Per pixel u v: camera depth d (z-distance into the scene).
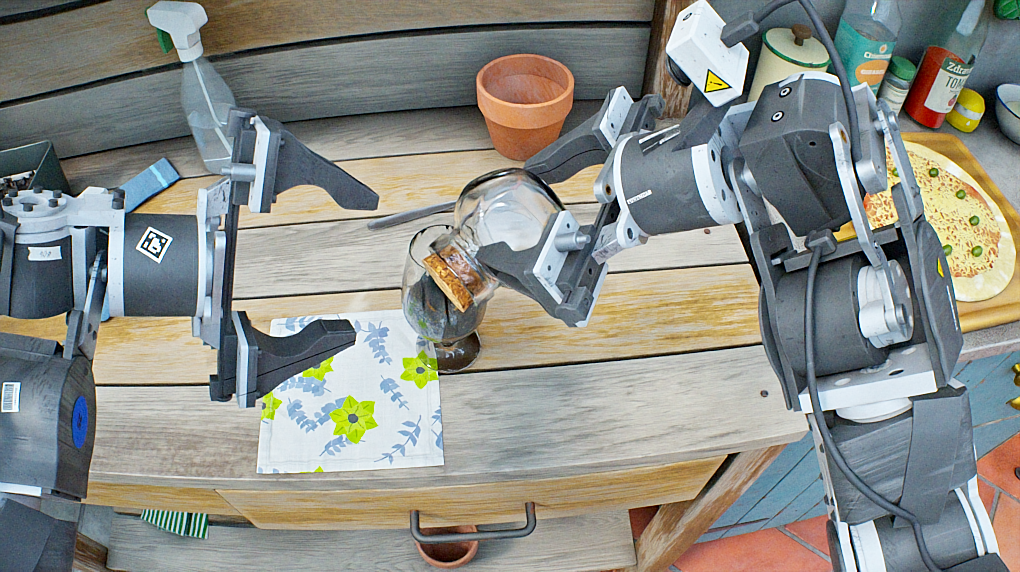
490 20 0.773
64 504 1.295
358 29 0.763
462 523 0.670
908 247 0.234
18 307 0.248
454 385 0.607
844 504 0.255
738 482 0.690
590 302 0.308
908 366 0.250
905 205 0.232
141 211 0.765
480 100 0.755
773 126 0.265
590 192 0.774
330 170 0.329
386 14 0.751
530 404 0.594
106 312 0.646
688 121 0.298
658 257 0.708
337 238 0.728
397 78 0.829
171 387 0.599
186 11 0.616
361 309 0.664
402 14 0.753
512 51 0.813
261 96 0.823
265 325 0.650
